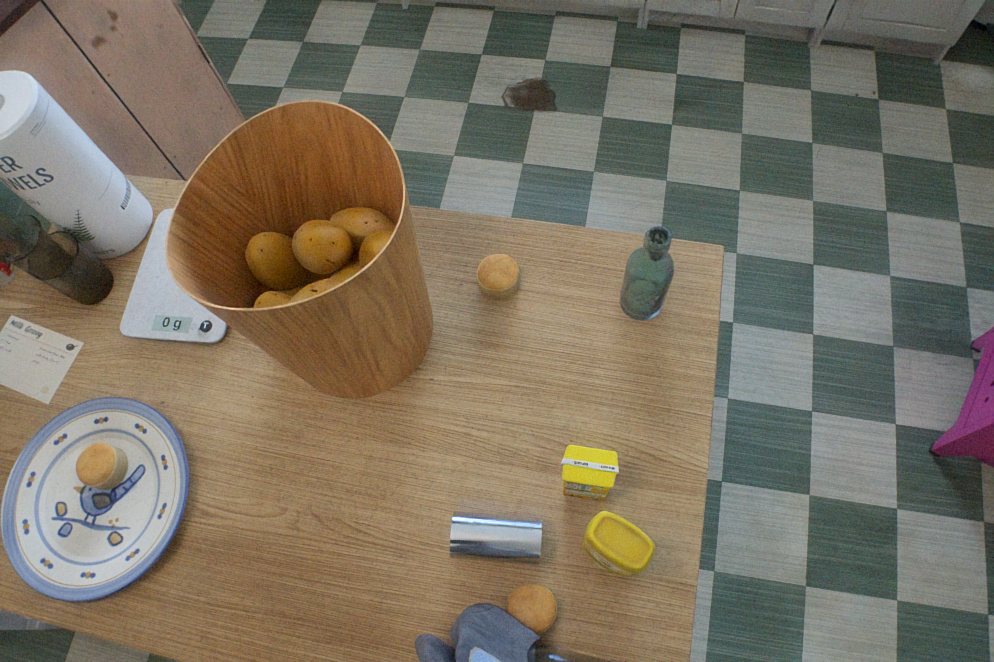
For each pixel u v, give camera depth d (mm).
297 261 803
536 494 814
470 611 709
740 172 2037
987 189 1959
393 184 728
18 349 942
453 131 2171
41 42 1088
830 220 1952
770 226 1957
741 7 2109
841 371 1771
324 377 778
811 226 1948
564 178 2070
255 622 776
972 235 1902
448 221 973
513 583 776
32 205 858
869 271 1879
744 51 2229
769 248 1929
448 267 944
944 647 1491
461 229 967
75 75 1173
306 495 832
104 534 818
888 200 1966
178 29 1320
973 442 1514
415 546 799
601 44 2280
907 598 1539
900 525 1606
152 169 1437
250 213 774
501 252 947
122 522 823
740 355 1809
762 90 2158
